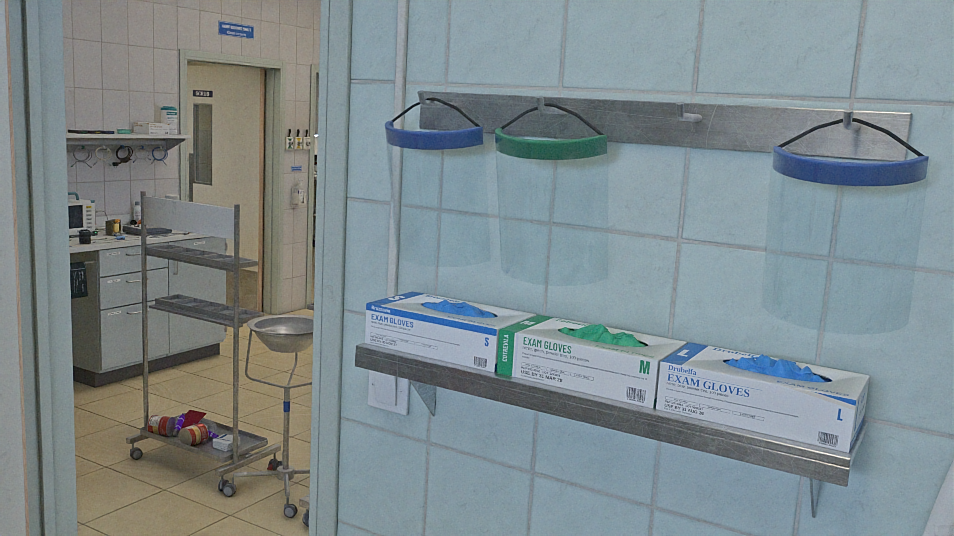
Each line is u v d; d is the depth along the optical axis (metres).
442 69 1.386
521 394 1.201
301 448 4.545
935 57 1.035
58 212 2.148
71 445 2.272
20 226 2.068
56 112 2.106
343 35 1.463
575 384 1.176
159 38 5.955
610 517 1.334
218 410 5.029
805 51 1.107
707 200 1.196
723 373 1.071
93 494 3.892
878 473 1.127
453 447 1.470
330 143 1.507
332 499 1.611
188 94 7.472
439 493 1.497
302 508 3.873
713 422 1.084
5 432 2.052
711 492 1.246
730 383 1.067
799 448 1.017
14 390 2.057
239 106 7.185
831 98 1.100
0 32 1.911
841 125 1.086
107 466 4.197
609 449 1.320
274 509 3.848
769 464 1.037
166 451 4.407
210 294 5.907
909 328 1.086
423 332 1.295
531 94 1.312
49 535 2.239
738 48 1.149
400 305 1.340
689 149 1.201
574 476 1.357
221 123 7.315
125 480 4.051
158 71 5.985
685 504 1.269
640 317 1.268
